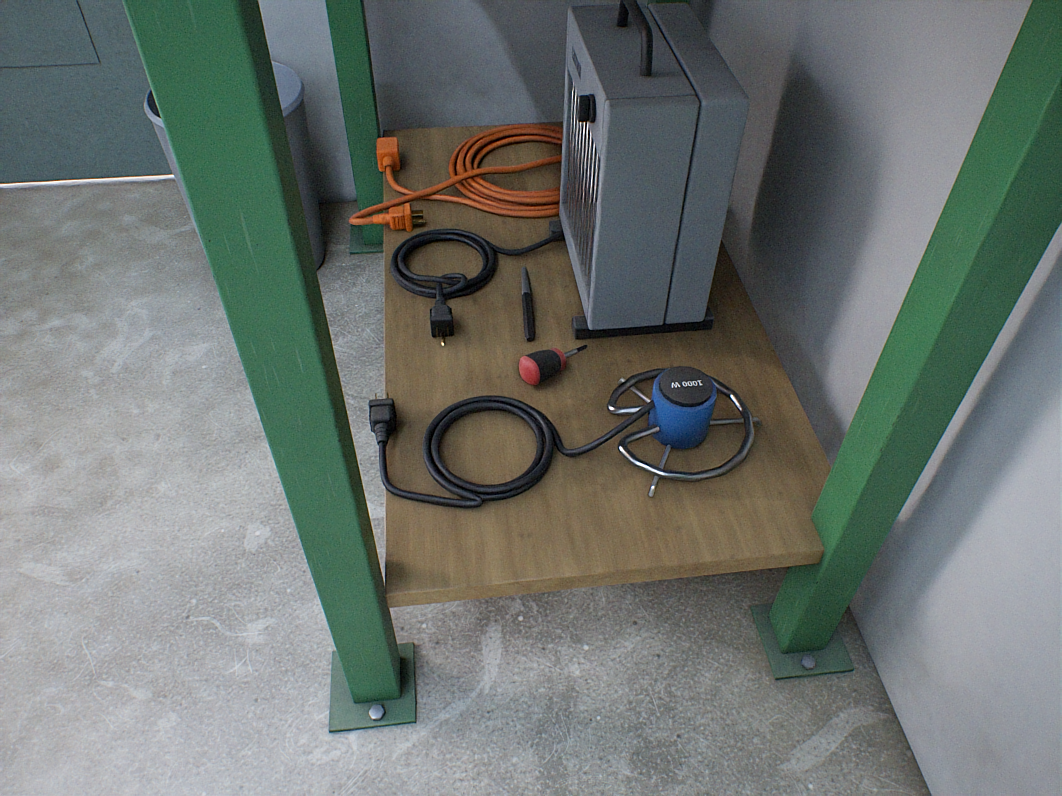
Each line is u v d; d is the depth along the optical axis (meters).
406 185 1.225
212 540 1.027
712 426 0.901
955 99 0.692
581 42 0.876
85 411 1.174
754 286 1.172
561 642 0.939
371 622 0.764
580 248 1.022
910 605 0.827
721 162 0.833
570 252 1.063
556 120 1.473
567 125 1.029
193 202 0.437
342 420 0.601
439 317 0.974
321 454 0.591
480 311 1.029
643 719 0.879
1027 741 0.667
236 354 1.259
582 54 0.875
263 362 0.523
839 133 0.893
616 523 0.810
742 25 1.138
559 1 1.327
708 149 0.820
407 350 0.978
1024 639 0.661
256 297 0.486
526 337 0.985
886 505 0.732
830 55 0.899
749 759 0.852
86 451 1.123
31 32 1.352
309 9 1.288
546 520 0.812
